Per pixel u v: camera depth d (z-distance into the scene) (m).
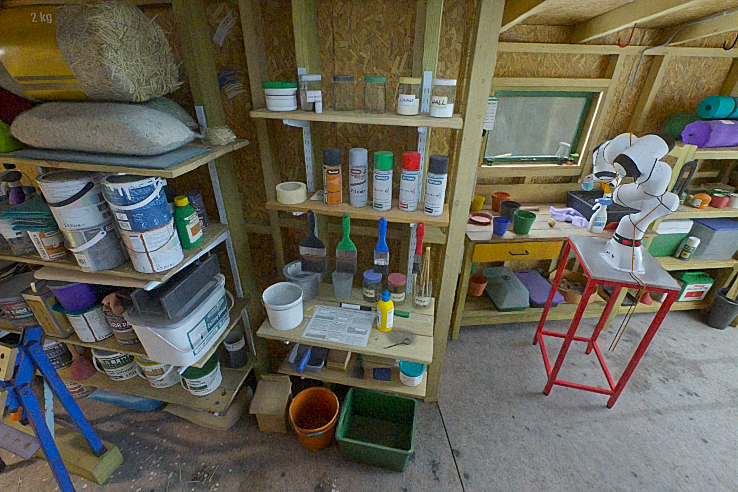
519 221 2.057
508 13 1.696
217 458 1.717
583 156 2.433
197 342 1.337
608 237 2.116
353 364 1.567
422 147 1.198
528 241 2.098
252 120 1.484
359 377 1.500
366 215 1.181
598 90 2.215
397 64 1.270
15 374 1.265
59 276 1.271
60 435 1.679
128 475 1.641
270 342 2.172
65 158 0.985
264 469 1.676
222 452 1.743
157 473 1.651
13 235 1.223
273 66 1.359
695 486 1.646
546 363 2.125
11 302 1.399
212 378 1.689
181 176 1.695
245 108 1.464
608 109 2.358
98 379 1.769
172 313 1.231
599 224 2.099
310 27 1.132
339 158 1.158
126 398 1.877
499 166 2.406
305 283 1.413
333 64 1.314
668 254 2.538
